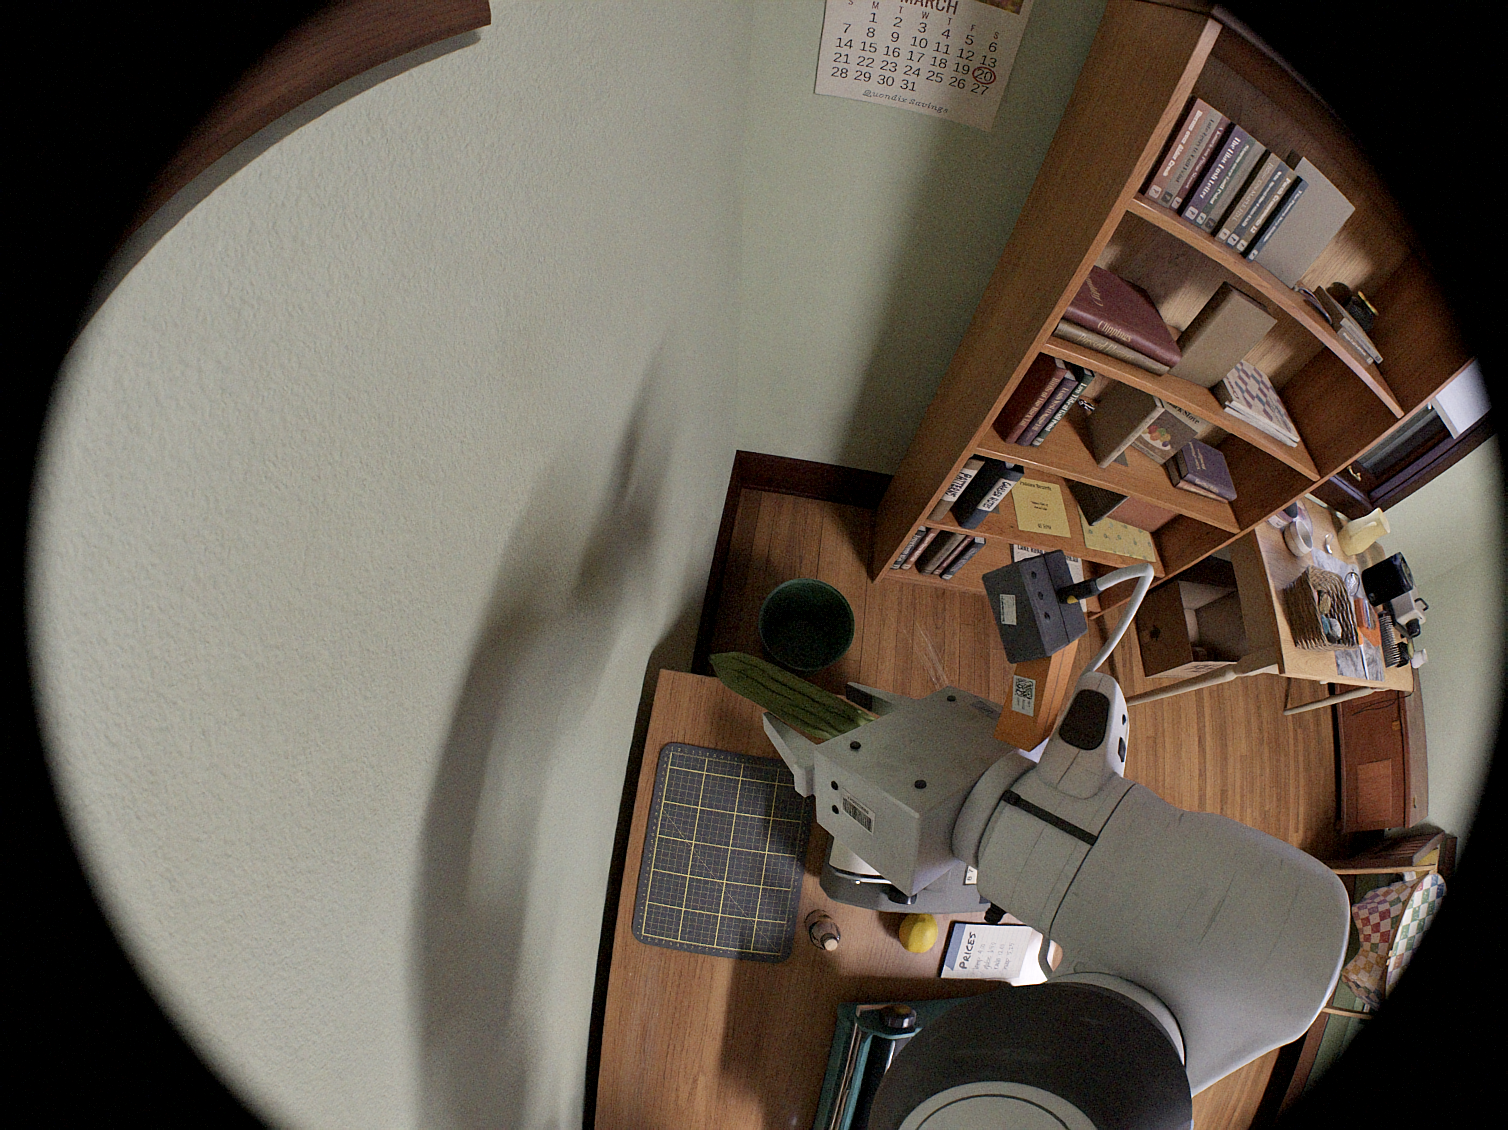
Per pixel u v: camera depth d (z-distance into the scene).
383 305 0.124
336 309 0.103
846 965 0.541
